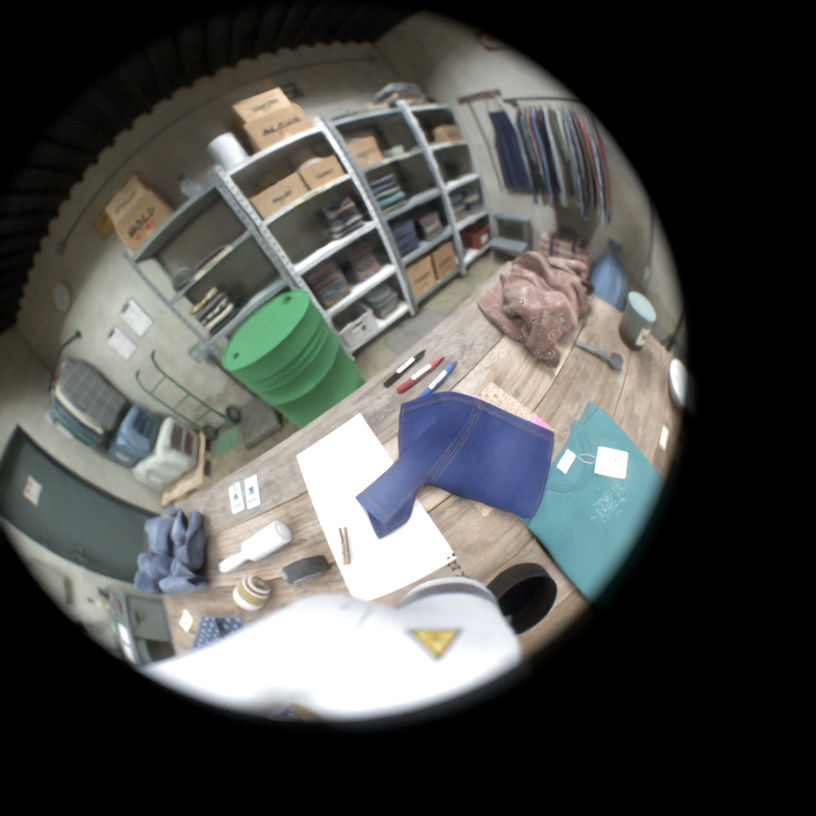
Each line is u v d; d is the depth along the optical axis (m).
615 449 0.090
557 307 0.247
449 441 0.298
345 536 0.287
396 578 0.204
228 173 0.856
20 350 0.637
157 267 1.292
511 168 0.900
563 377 0.240
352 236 1.314
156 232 0.871
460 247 1.638
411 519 0.267
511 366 0.329
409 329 1.779
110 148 0.516
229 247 1.099
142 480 1.561
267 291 1.364
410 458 0.314
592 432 0.145
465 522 0.218
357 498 0.322
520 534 0.150
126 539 1.021
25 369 0.683
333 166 1.034
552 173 0.476
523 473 0.202
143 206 0.758
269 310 1.230
